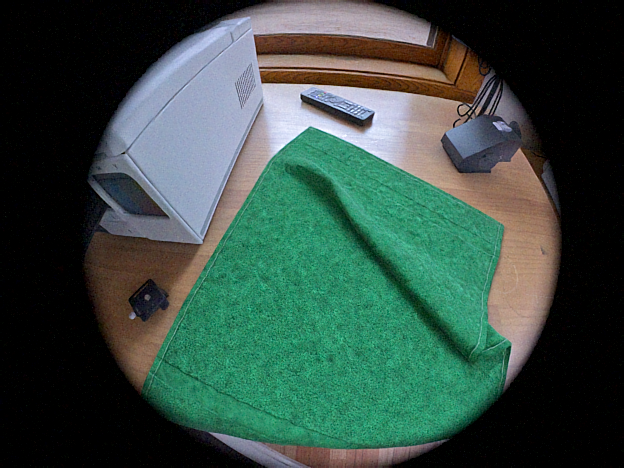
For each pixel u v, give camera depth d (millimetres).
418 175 380
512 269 289
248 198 339
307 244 299
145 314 228
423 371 221
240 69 345
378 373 221
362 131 443
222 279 271
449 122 481
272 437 187
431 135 447
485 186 374
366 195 347
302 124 452
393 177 370
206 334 236
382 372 221
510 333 242
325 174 331
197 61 225
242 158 394
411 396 208
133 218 243
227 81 309
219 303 255
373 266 285
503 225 324
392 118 475
